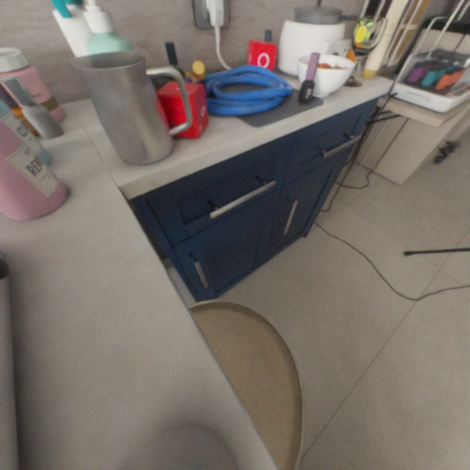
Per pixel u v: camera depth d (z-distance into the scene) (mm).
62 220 208
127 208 220
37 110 278
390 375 746
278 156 431
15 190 182
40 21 318
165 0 388
